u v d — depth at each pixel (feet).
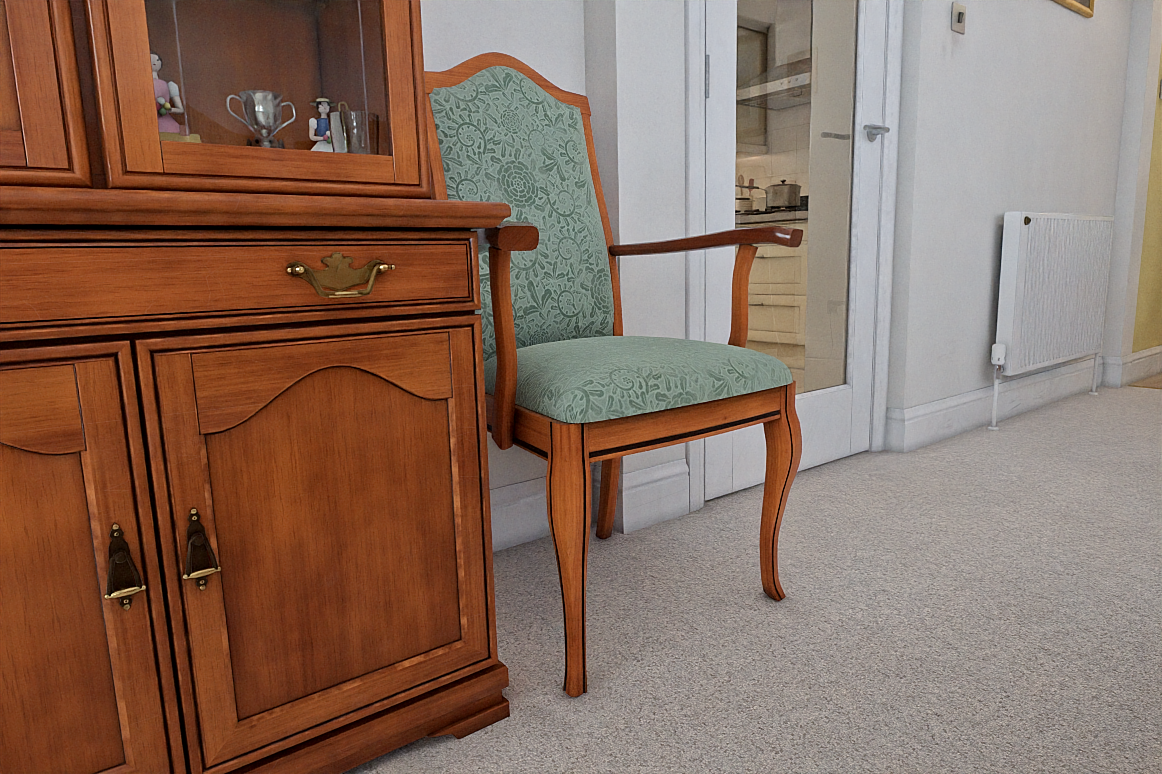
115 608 2.424
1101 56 10.264
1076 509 6.115
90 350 2.295
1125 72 10.894
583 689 3.677
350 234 2.756
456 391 3.115
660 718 3.472
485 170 4.665
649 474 5.981
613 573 5.109
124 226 2.368
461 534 3.213
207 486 2.561
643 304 5.767
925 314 8.059
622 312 5.643
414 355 2.982
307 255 2.674
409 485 3.056
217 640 2.635
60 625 2.352
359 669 3.013
